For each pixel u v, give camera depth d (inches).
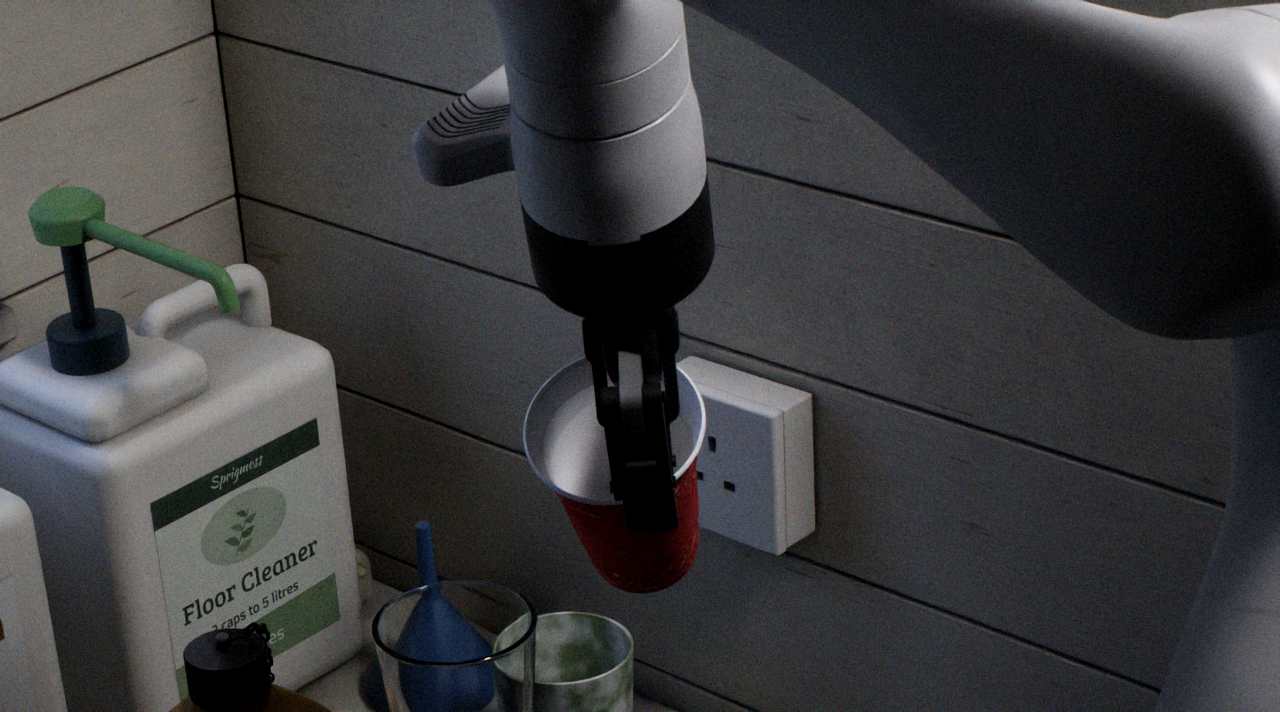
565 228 44.39
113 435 63.63
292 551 67.80
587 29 41.26
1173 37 30.63
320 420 67.08
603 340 45.96
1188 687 33.08
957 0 32.99
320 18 66.74
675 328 46.57
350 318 70.67
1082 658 57.26
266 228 71.72
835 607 62.00
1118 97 30.94
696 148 43.97
